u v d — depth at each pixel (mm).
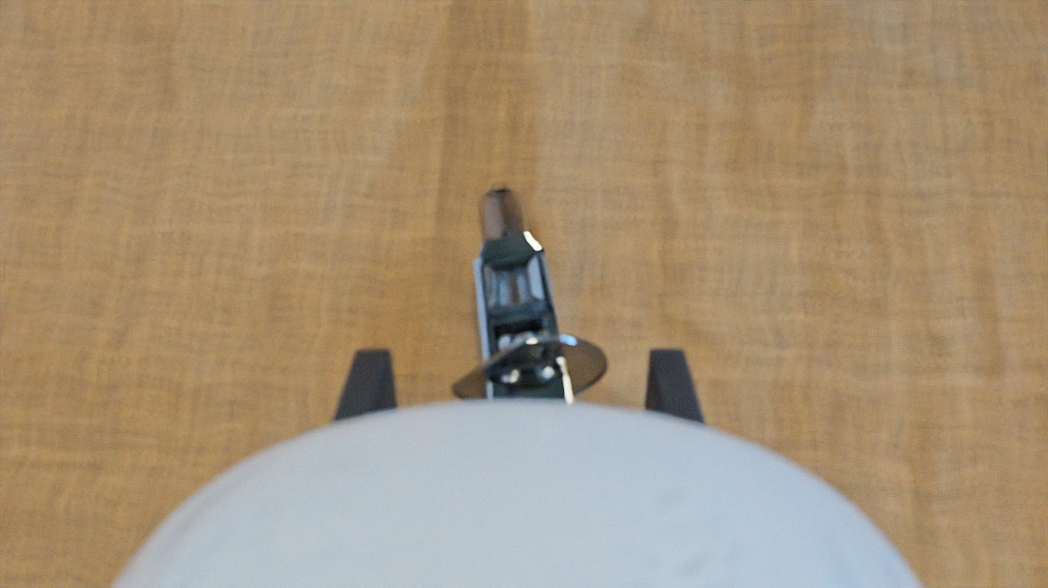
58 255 139
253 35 148
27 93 149
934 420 119
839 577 51
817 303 126
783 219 130
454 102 141
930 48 136
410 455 56
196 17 151
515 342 103
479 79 141
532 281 119
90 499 127
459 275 132
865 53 137
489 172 136
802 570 50
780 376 122
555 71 140
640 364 125
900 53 136
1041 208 127
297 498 55
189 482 126
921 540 115
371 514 51
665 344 126
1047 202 127
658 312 127
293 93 144
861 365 122
